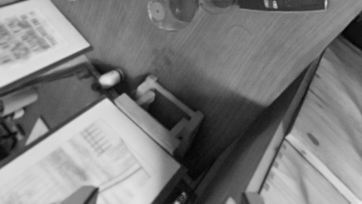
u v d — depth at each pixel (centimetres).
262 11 49.3
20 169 48.6
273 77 53.4
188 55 63.2
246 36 54.3
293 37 49.5
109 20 74.8
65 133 55.4
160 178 53.4
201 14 58.7
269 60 53.0
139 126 61.0
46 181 48.1
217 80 60.6
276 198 37.8
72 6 82.2
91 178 50.2
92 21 78.8
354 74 87.4
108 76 73.1
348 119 63.2
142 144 57.8
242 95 58.1
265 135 54.5
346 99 70.3
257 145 53.8
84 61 84.8
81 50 79.0
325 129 53.9
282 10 46.8
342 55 95.9
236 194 39.1
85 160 52.4
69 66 80.8
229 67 58.1
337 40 105.9
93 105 62.1
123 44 74.2
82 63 83.9
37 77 73.4
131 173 52.7
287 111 54.7
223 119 62.3
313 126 52.6
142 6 67.1
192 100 65.9
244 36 54.6
